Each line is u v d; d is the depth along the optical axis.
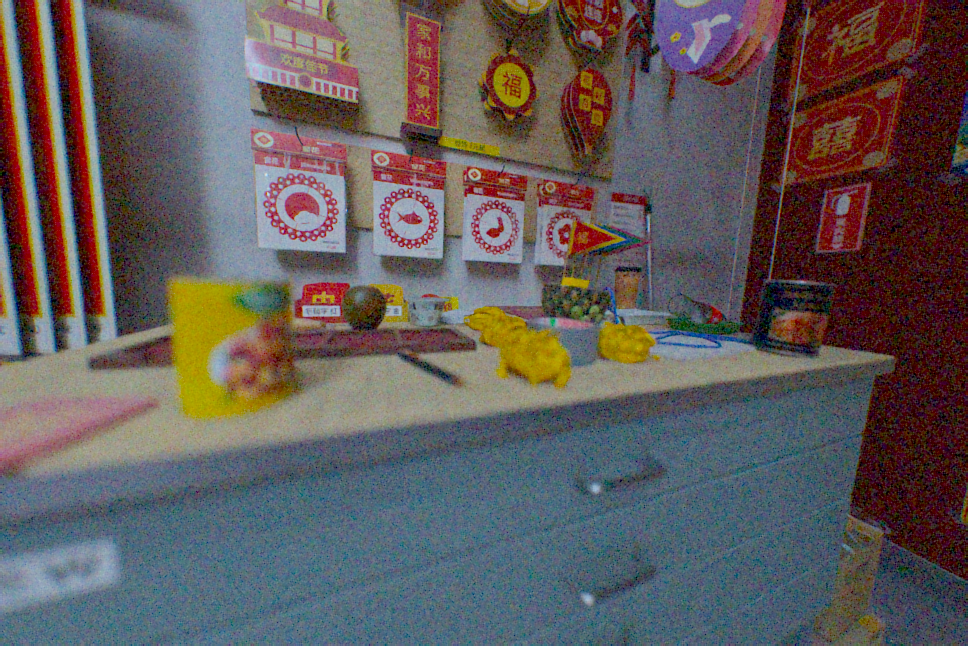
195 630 0.203
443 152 0.895
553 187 0.946
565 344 0.372
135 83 0.652
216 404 0.208
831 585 0.559
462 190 0.914
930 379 0.968
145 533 0.187
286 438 0.197
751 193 1.403
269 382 0.228
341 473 0.225
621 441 0.323
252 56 0.647
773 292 0.495
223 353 0.206
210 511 0.198
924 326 0.978
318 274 0.818
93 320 0.534
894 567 1.035
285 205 0.706
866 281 1.093
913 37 0.996
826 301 0.458
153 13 0.649
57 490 0.160
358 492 0.231
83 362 0.324
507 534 0.285
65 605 0.178
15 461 0.154
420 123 0.782
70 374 0.288
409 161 0.797
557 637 0.325
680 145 1.216
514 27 0.890
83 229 0.516
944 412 0.945
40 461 0.161
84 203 0.509
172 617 0.198
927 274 0.973
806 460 0.470
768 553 0.463
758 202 1.398
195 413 0.208
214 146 0.711
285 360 0.241
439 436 0.233
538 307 0.905
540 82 0.961
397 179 0.784
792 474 0.460
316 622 0.231
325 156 0.722
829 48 1.179
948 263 0.937
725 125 1.291
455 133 0.887
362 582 0.241
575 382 0.318
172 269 0.710
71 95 0.490
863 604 0.651
